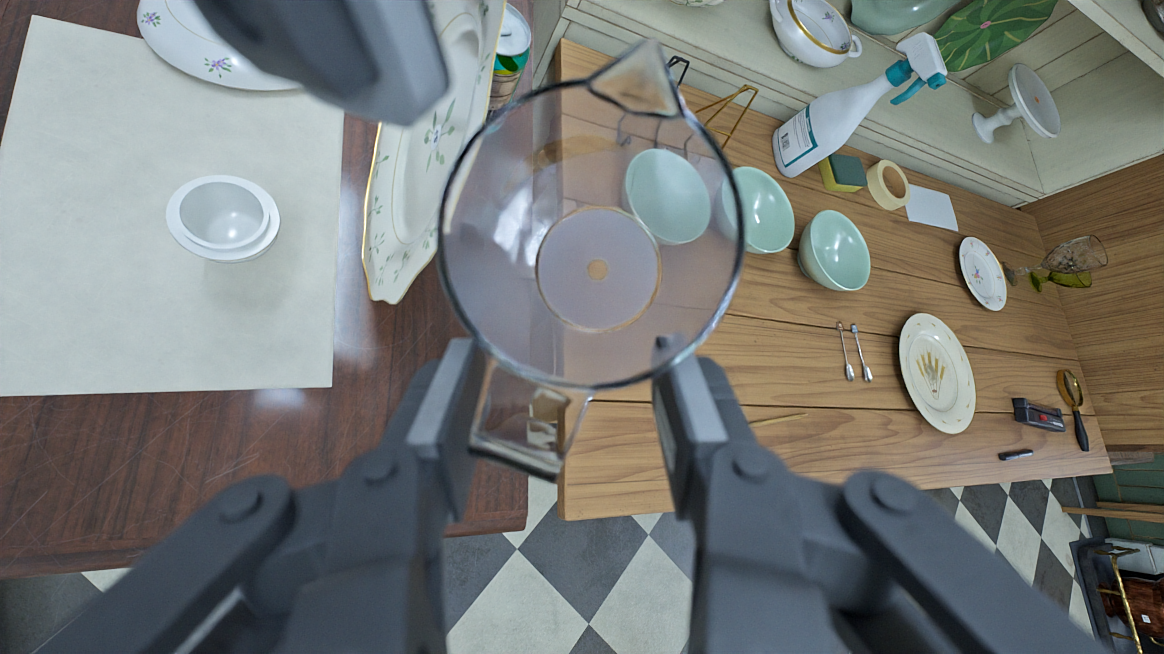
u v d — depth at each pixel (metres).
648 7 0.760
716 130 0.739
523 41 0.409
